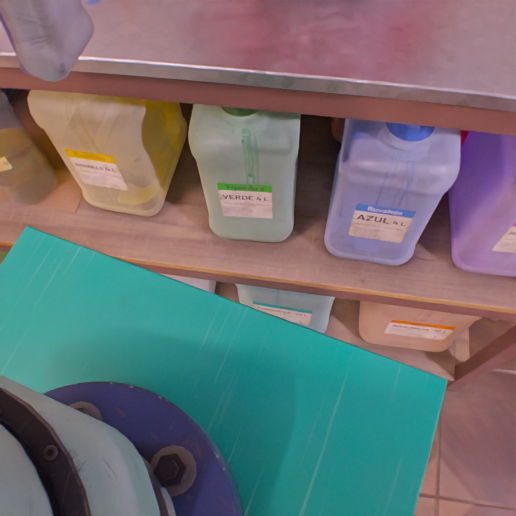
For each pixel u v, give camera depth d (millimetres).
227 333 341
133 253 705
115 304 354
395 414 312
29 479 119
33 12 93
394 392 318
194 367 331
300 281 675
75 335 345
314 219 716
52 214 740
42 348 342
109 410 277
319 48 352
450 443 1036
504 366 1102
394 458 301
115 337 343
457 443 1036
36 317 352
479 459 1019
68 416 143
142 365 333
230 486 257
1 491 103
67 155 613
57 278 365
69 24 102
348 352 331
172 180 758
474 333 1140
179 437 269
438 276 668
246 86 365
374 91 342
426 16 363
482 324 1148
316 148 773
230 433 312
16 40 99
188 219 726
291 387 323
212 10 375
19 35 98
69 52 104
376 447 304
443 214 711
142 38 365
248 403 319
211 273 703
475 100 334
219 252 699
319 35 358
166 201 742
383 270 676
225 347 336
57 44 100
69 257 373
